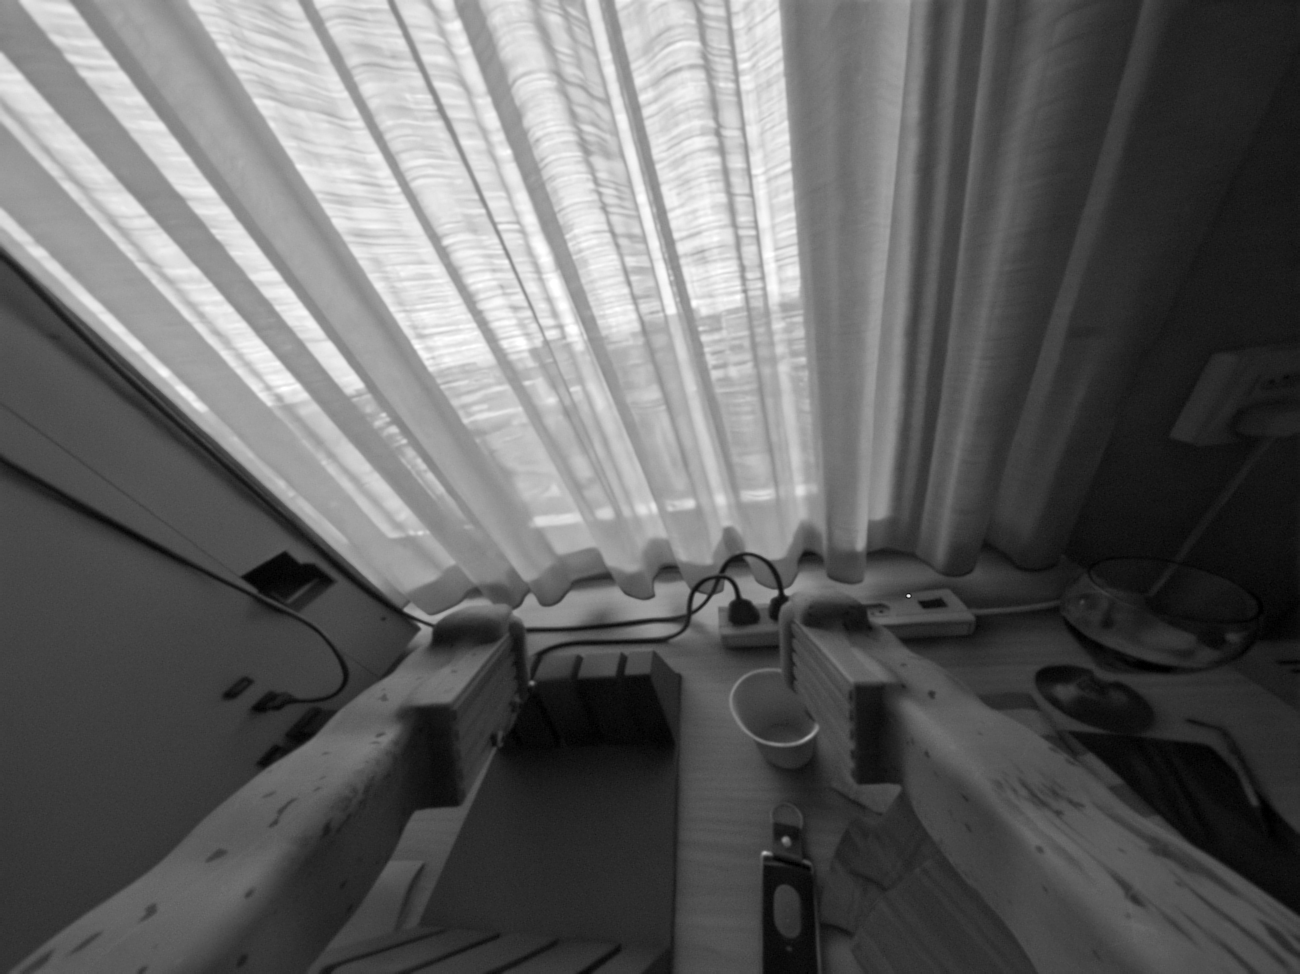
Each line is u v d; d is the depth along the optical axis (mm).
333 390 358
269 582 443
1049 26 206
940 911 238
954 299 314
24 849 250
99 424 320
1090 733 314
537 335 332
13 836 248
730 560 442
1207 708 315
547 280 355
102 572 305
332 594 465
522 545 477
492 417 425
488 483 435
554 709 358
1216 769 279
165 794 310
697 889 274
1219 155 241
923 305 336
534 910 272
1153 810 263
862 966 225
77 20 241
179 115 257
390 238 328
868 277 272
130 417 338
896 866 263
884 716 68
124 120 260
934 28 248
